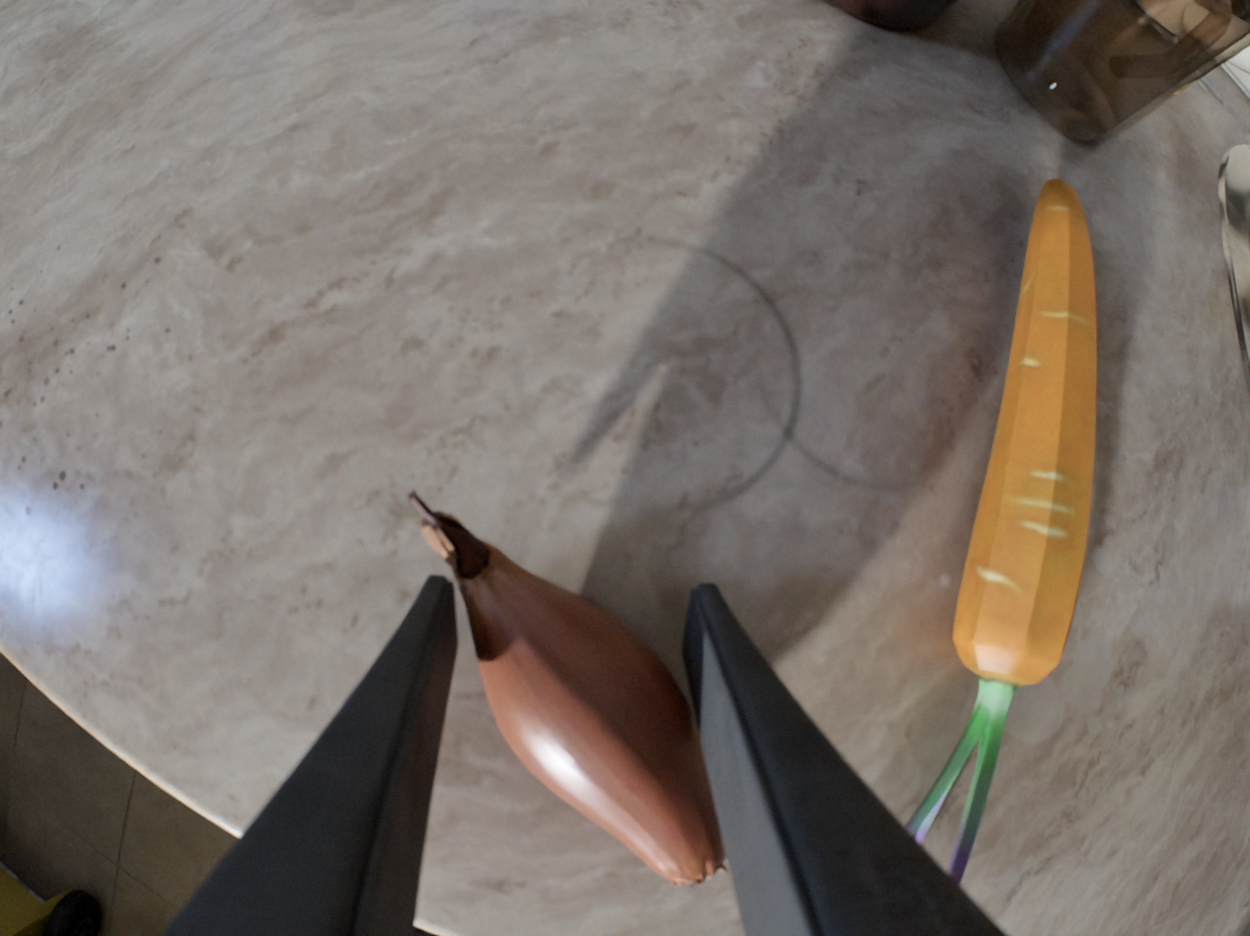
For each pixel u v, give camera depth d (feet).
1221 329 0.596
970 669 0.409
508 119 0.470
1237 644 0.510
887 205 0.512
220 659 0.363
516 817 0.377
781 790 0.220
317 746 0.215
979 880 0.413
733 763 0.260
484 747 0.383
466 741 0.382
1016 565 0.379
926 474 0.468
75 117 0.408
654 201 0.474
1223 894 0.451
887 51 0.562
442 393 0.422
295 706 0.367
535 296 0.444
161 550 0.368
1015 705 0.446
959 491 0.470
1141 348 0.547
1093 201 0.579
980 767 0.370
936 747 0.429
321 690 0.372
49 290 0.380
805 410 0.460
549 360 0.437
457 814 0.371
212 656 0.362
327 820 0.181
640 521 0.427
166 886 2.575
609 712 0.311
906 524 0.457
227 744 0.352
